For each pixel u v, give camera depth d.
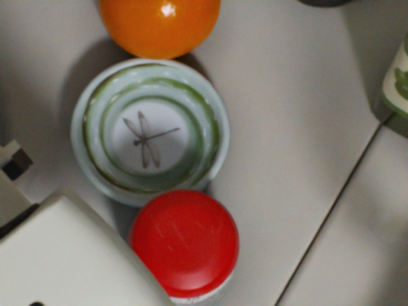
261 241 0.677
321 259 0.675
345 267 0.674
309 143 0.698
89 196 0.682
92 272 0.348
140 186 0.674
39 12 0.719
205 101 0.687
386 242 0.680
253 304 0.665
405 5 0.729
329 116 0.704
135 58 0.686
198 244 0.612
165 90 0.694
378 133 0.703
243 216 0.682
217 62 0.712
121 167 0.679
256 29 0.720
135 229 0.617
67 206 0.349
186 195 0.623
